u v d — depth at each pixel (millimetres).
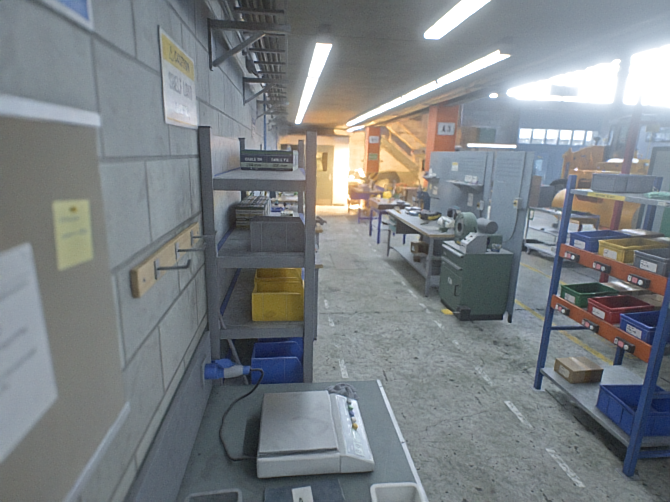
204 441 1266
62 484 528
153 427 934
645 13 2695
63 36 557
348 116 10701
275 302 1643
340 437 1195
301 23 3108
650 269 2196
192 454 1210
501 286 4395
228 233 1940
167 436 977
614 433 2408
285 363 1713
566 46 3215
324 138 13290
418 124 16678
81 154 576
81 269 576
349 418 1304
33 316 466
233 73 2298
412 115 8560
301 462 1115
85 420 588
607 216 6745
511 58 4009
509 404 2968
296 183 1469
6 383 421
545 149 17400
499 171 4659
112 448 715
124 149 766
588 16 2781
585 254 2639
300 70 4887
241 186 1450
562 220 2861
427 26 2847
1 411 414
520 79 4686
